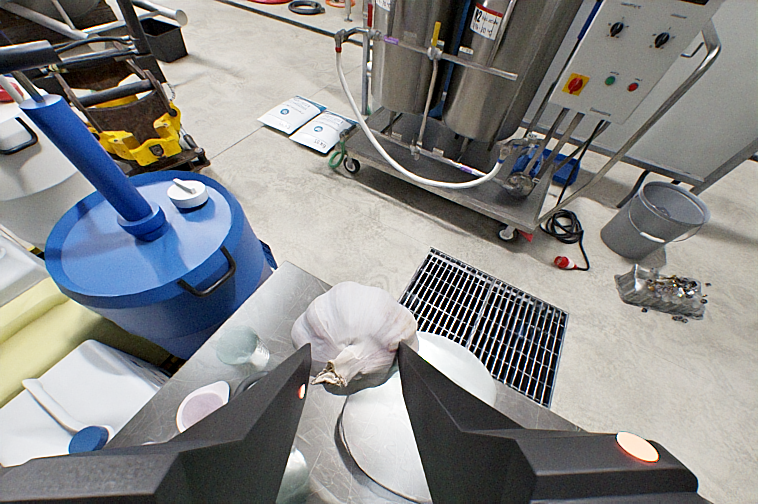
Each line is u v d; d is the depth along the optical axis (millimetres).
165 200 665
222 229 628
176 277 554
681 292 1415
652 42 931
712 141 1456
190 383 343
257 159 1972
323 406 338
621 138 1637
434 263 1711
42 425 594
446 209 1817
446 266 1571
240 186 1812
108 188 502
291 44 3098
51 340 691
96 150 465
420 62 1426
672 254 1726
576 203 1932
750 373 1334
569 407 1198
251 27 3294
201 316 632
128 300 514
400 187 1906
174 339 669
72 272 546
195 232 619
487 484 56
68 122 424
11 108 827
